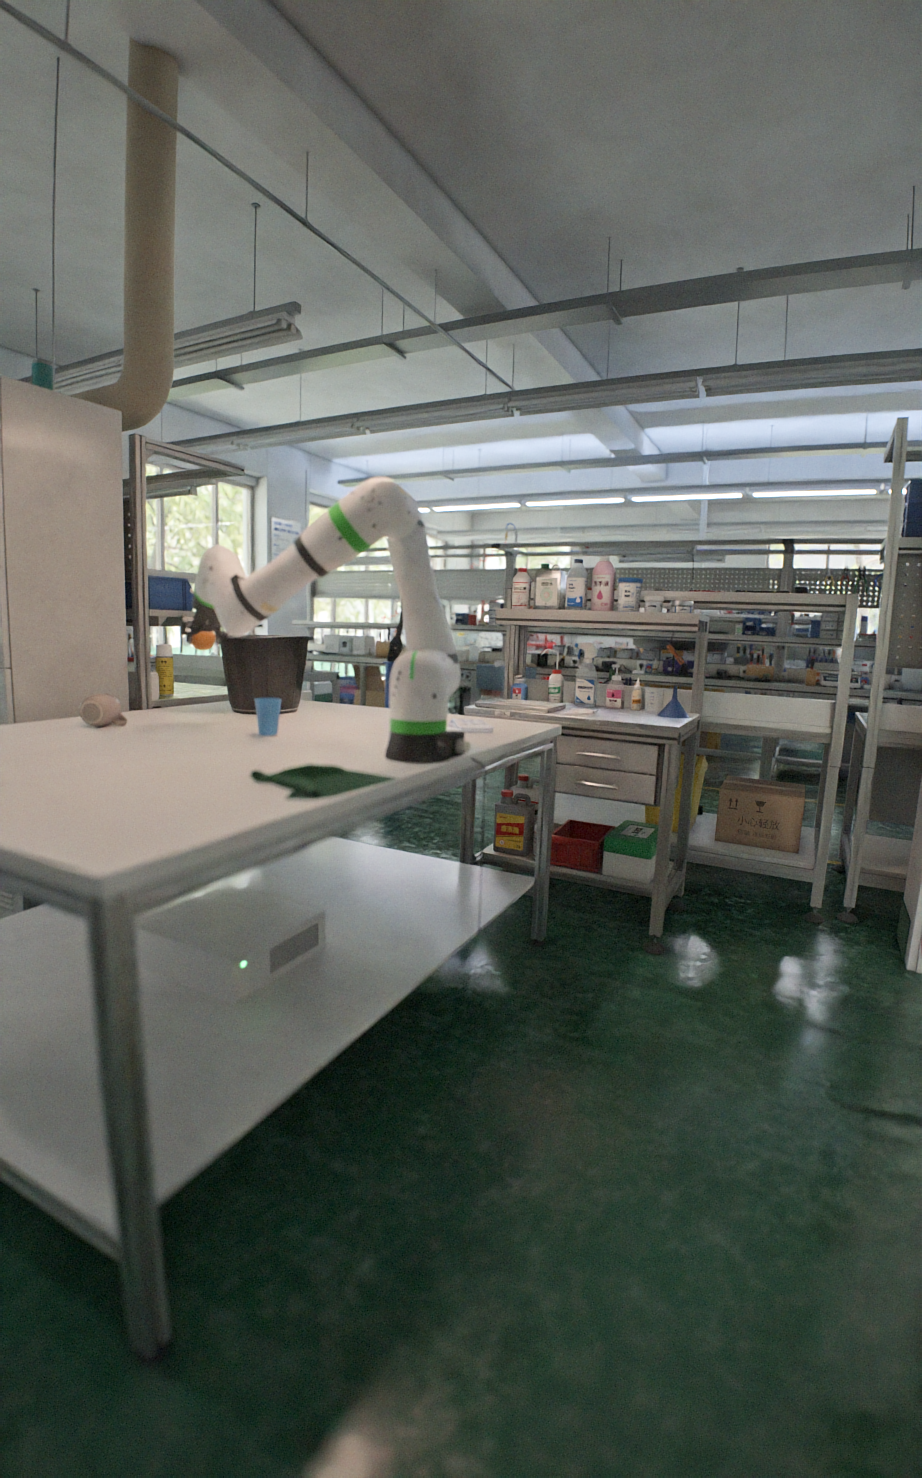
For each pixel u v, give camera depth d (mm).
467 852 2620
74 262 3888
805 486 6496
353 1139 1413
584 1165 1358
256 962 1556
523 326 3958
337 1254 1135
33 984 1536
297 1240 1160
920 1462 799
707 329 4581
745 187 3026
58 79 2340
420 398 6316
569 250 3690
